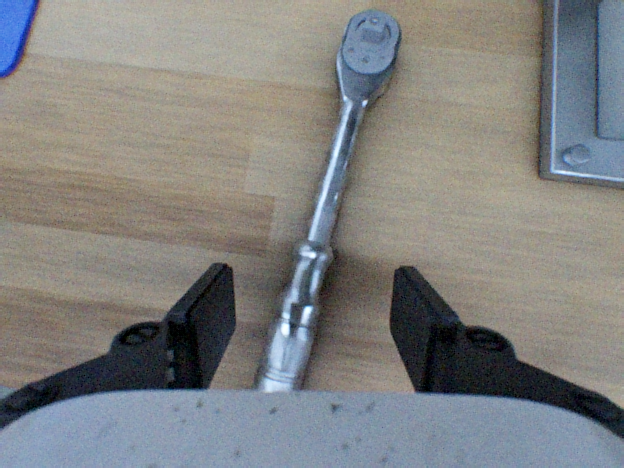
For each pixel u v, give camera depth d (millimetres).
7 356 176
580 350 170
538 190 184
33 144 195
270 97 197
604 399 58
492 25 201
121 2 210
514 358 65
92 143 194
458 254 179
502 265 178
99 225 186
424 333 83
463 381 58
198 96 198
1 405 56
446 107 193
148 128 195
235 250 182
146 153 193
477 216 183
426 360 82
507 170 186
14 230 187
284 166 190
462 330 75
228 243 183
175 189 189
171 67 201
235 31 205
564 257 178
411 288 95
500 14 203
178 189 189
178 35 205
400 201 185
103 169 192
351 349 173
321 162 190
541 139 186
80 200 189
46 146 195
